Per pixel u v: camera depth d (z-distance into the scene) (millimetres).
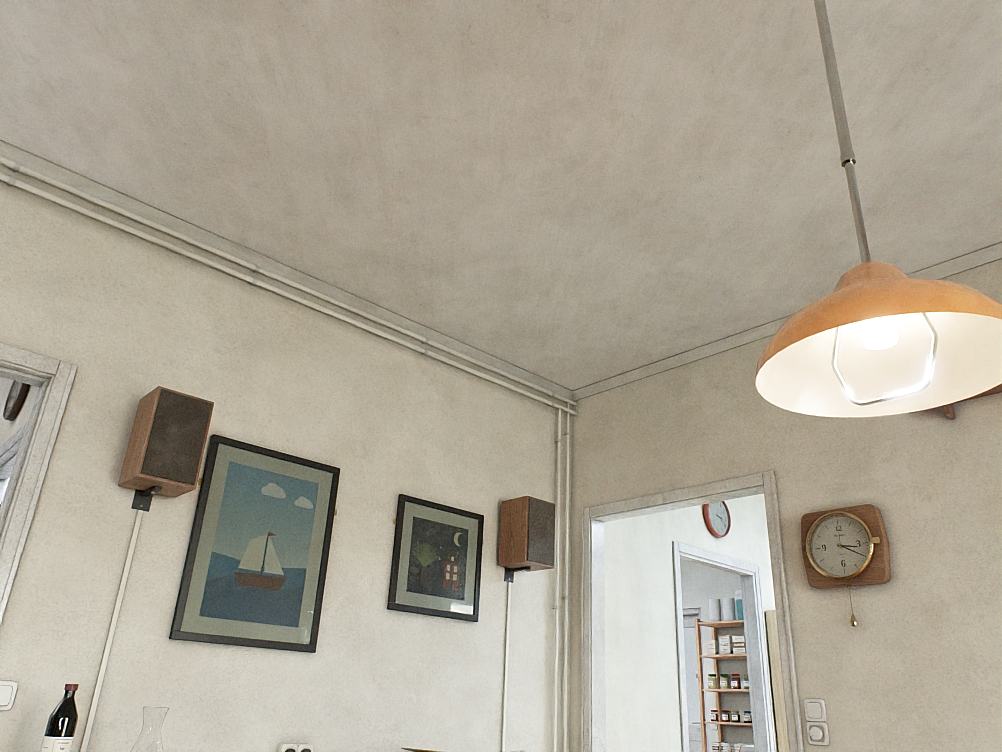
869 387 1443
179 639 2579
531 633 3716
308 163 2641
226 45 2179
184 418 2594
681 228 2893
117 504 2580
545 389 4221
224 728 2620
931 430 2898
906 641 2738
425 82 2276
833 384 1451
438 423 3671
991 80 2172
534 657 3687
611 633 4115
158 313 2860
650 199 2740
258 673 2752
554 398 4322
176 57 2228
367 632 3101
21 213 2620
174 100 2390
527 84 2265
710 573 7785
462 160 2591
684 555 4777
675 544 4717
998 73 2147
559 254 3094
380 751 2997
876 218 2783
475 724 3343
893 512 2909
